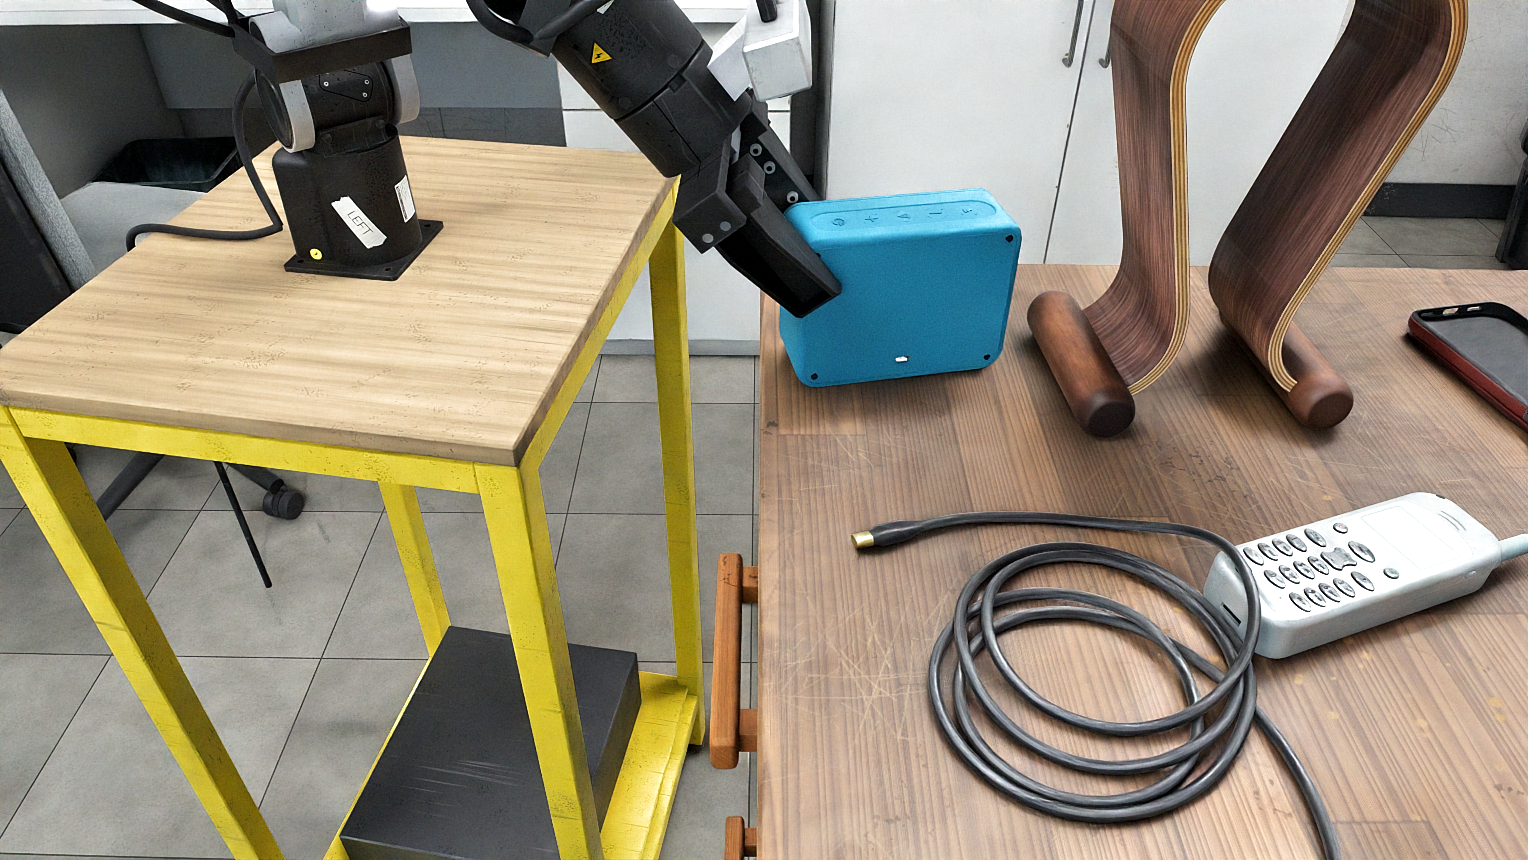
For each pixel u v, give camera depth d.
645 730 1.301
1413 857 0.354
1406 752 0.388
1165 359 0.524
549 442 0.666
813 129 2.651
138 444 0.657
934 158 2.169
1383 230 2.725
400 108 0.722
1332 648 0.428
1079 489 0.506
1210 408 0.559
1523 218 2.500
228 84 2.513
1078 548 0.467
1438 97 0.445
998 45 2.022
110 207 1.741
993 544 0.476
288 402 0.633
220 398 0.636
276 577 1.705
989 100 2.091
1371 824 0.364
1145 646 0.429
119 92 2.354
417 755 1.153
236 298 0.730
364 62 0.686
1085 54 2.032
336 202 0.728
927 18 1.991
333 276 0.755
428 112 2.623
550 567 0.691
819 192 2.451
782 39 0.430
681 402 1.067
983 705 0.399
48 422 0.659
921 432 0.541
